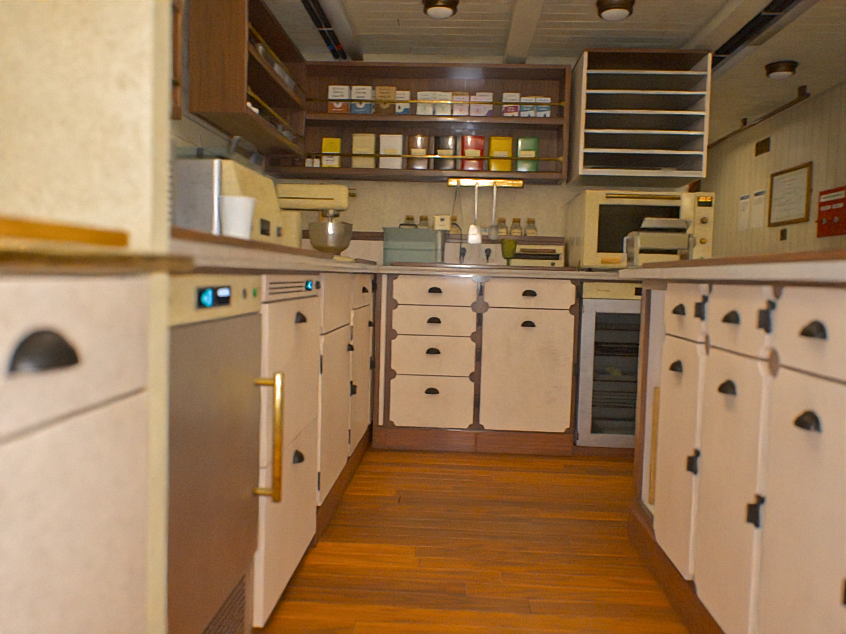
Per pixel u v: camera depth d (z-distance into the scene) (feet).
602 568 6.996
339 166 12.779
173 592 3.571
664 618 5.992
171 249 3.157
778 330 4.290
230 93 9.044
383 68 12.619
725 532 5.018
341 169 12.574
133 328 2.670
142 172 2.785
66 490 2.243
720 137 19.862
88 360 2.352
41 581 2.122
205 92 9.059
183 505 3.667
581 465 10.849
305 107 12.487
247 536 4.837
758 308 4.586
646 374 7.677
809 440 3.873
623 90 11.630
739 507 4.787
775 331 4.330
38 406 2.078
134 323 2.677
